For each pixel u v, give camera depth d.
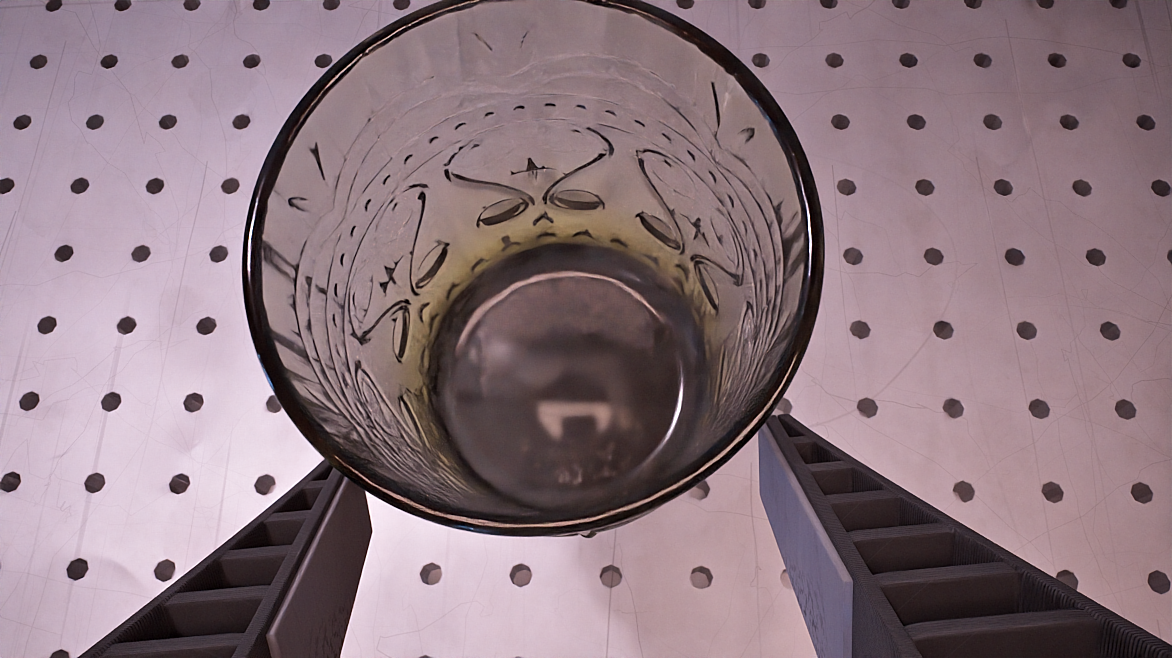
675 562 0.275
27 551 0.280
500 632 0.269
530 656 0.267
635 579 0.274
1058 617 0.096
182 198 0.322
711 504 0.281
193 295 0.309
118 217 0.320
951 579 0.104
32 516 0.284
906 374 0.294
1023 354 0.296
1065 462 0.283
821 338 0.299
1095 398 0.290
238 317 0.306
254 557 0.123
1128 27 0.339
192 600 0.114
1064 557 0.273
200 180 0.324
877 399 0.291
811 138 0.325
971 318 0.300
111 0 0.353
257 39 0.345
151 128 0.332
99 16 0.350
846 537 0.114
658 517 0.280
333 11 0.349
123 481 0.287
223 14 0.349
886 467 0.284
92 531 0.282
